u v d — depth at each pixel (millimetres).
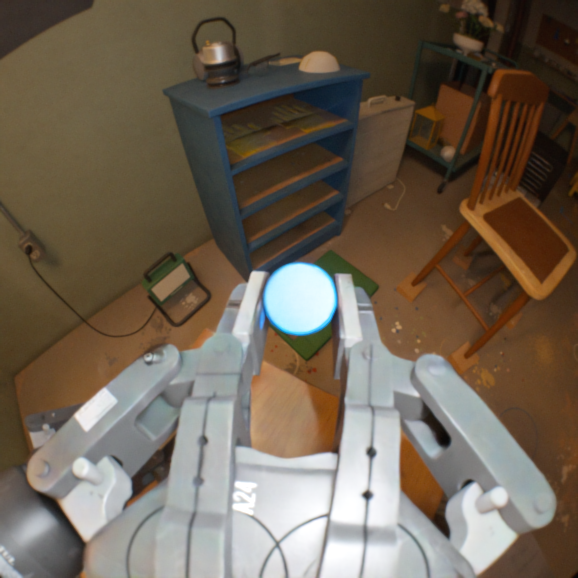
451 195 1454
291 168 909
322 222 1204
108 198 803
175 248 1178
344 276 105
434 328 1001
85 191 724
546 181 1040
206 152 662
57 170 607
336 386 904
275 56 606
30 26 255
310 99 868
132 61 537
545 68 1701
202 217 1162
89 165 677
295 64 683
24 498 63
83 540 77
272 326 1003
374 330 86
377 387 63
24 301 765
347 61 979
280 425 276
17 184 528
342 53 930
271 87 540
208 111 477
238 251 964
